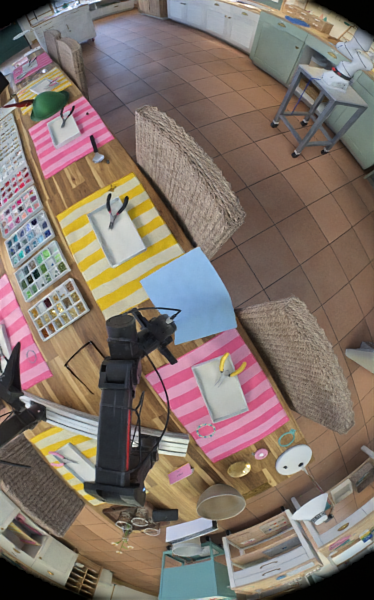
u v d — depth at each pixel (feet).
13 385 0.945
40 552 2.777
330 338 4.845
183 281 2.442
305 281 4.917
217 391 2.371
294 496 4.569
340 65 1.993
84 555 4.296
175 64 5.342
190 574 2.712
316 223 4.995
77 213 2.491
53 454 2.211
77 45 1.866
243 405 2.361
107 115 5.187
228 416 2.314
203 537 4.476
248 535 3.990
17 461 1.972
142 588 4.019
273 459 2.328
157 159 2.131
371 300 4.888
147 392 2.389
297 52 3.396
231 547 4.410
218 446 2.344
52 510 1.788
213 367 2.386
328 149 4.760
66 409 2.314
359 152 4.654
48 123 2.521
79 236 2.472
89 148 2.542
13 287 2.452
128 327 1.501
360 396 4.746
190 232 2.523
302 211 5.008
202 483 2.313
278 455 2.331
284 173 5.064
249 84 5.273
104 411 1.202
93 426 2.230
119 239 2.459
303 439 2.341
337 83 2.433
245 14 3.147
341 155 5.123
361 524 1.970
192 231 2.443
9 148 2.546
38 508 1.643
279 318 1.751
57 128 2.564
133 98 5.224
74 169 2.531
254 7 2.795
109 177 2.519
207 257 2.510
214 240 2.016
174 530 3.939
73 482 2.297
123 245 2.456
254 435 2.347
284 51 3.728
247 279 4.921
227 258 4.946
